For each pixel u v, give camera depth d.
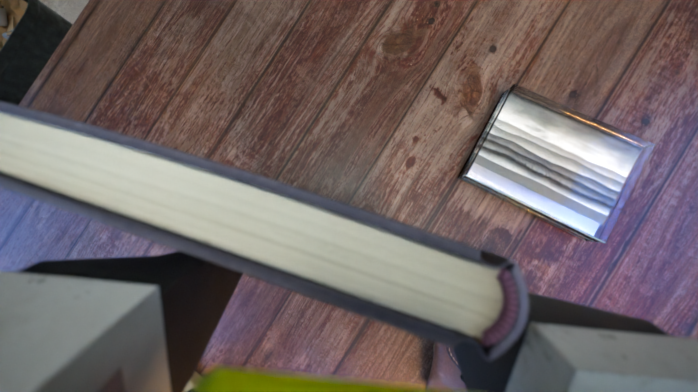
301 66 0.311
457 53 0.293
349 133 0.298
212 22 0.328
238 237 0.061
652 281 0.254
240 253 0.062
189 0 0.335
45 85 0.346
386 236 0.058
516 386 0.056
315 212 0.060
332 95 0.304
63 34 0.820
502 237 0.272
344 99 0.302
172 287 0.059
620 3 0.280
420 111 0.292
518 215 0.272
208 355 0.292
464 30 0.295
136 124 0.327
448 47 0.295
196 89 0.323
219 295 0.084
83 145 0.068
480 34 0.292
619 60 0.275
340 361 0.277
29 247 0.327
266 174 0.304
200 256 0.059
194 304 0.069
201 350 0.075
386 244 0.058
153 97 0.328
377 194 0.289
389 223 0.055
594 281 0.259
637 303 0.254
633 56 0.274
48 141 0.069
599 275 0.259
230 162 0.310
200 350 0.075
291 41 0.315
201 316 0.073
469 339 0.052
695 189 0.257
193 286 0.067
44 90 0.345
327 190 0.295
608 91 0.274
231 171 0.060
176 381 0.064
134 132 0.326
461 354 0.079
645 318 0.252
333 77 0.306
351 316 0.280
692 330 0.247
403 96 0.295
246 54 0.320
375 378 0.272
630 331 0.058
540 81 0.281
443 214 0.280
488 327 0.054
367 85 0.301
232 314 0.294
